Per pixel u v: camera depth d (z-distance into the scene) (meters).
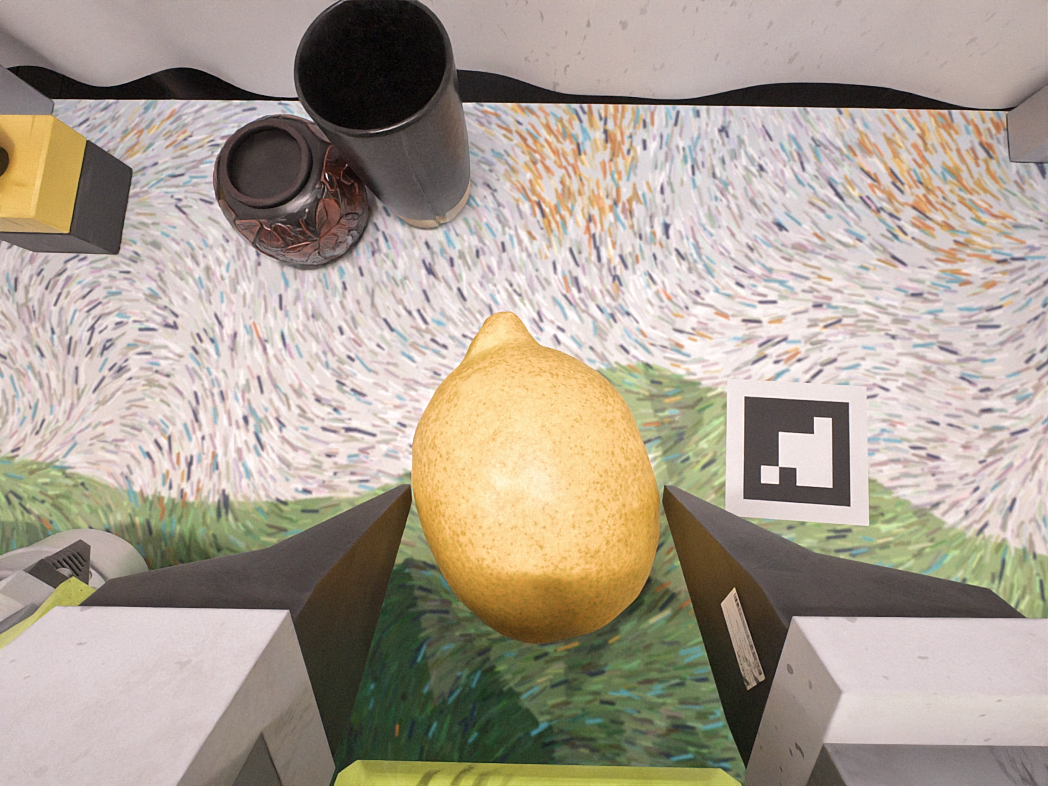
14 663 0.057
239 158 0.248
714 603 0.089
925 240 0.279
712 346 0.278
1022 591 0.252
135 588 0.072
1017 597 0.252
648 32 0.254
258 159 0.248
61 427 0.295
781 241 0.284
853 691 0.052
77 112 0.322
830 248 0.281
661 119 0.298
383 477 0.279
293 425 0.286
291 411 0.288
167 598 0.070
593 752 0.255
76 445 0.293
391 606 0.270
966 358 0.269
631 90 0.296
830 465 0.266
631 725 0.255
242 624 0.062
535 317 0.286
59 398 0.297
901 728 0.054
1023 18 0.233
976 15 0.238
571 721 0.257
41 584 0.165
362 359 0.289
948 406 0.266
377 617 0.100
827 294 0.278
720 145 0.293
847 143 0.289
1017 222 0.277
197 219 0.307
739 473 0.268
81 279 0.307
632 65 0.276
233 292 0.299
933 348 0.271
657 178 0.293
